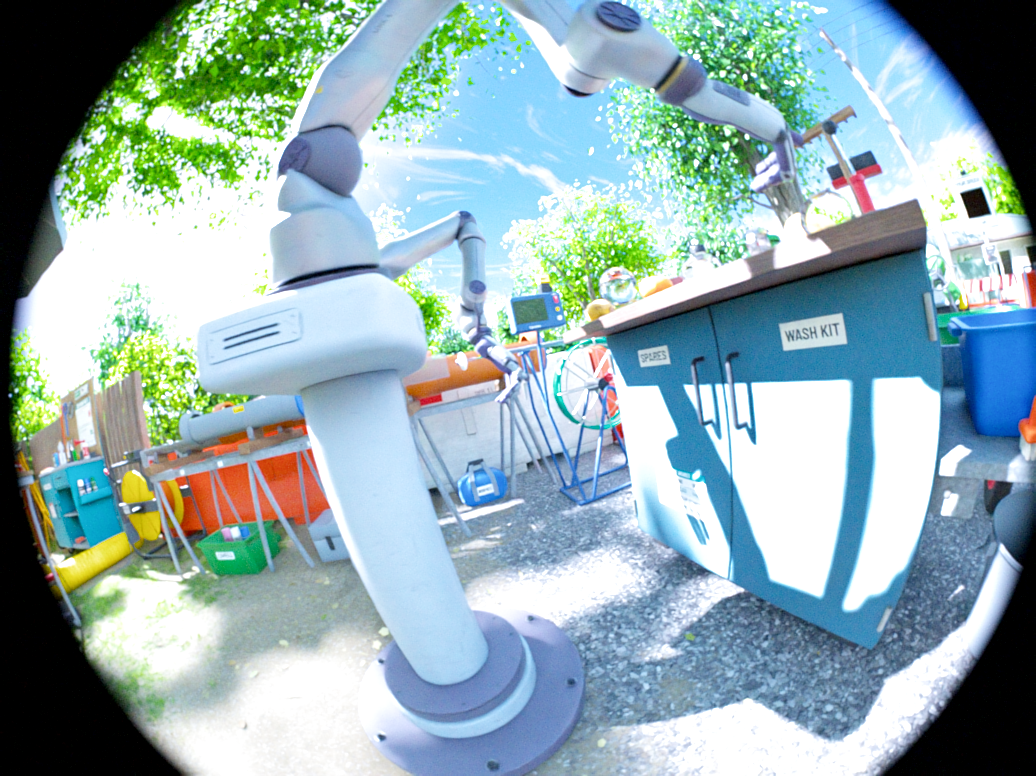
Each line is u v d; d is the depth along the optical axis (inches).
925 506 6.50
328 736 10.77
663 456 31.30
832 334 12.43
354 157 9.63
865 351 10.49
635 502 38.18
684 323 24.72
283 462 66.19
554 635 23.38
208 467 35.65
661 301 19.80
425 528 17.05
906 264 6.81
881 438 9.87
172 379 75.54
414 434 48.29
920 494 6.97
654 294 20.41
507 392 28.23
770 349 17.15
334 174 9.22
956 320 7.27
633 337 32.28
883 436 9.74
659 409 30.63
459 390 82.73
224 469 59.22
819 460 14.28
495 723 13.38
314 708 13.54
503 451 76.69
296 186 8.23
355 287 9.69
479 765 9.87
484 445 82.23
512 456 66.12
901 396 8.50
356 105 8.32
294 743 8.49
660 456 31.81
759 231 13.93
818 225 11.39
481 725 12.88
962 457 4.79
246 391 9.80
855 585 10.26
